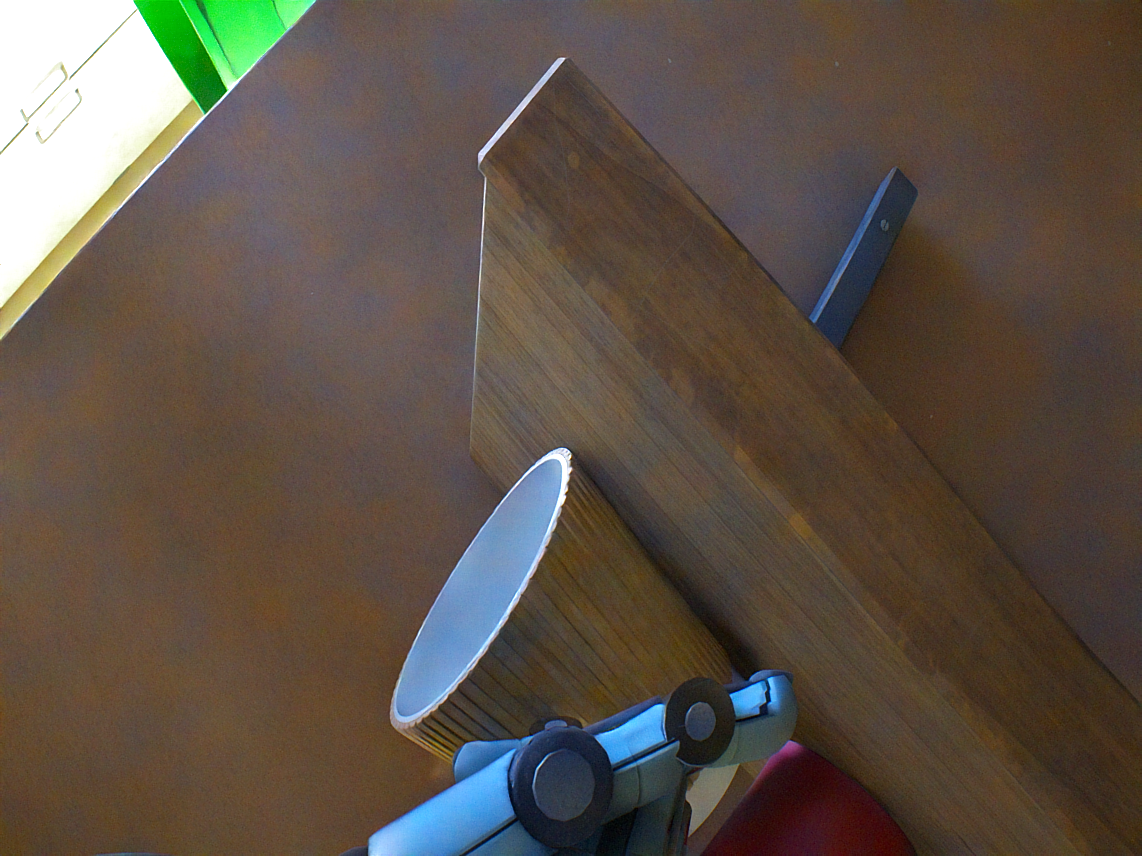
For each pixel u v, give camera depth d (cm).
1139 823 12.7
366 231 56.3
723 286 18.7
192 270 55.5
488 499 49.1
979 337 50.7
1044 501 45.0
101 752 42.4
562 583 24.0
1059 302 50.9
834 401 17.4
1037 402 48.1
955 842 19.1
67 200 226.7
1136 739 13.2
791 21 61.7
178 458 50.5
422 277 55.0
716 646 26.7
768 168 57.0
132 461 50.4
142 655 45.3
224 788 41.9
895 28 61.1
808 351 17.9
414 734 24.3
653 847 14.2
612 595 24.6
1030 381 48.8
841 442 17.0
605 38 61.6
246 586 47.2
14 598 46.3
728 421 17.4
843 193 55.9
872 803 23.3
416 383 52.2
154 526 48.7
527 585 23.6
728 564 22.1
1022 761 13.3
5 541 47.9
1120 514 43.7
